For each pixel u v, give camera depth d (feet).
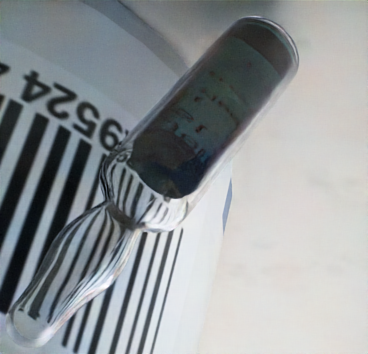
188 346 0.361
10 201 0.294
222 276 0.530
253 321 0.569
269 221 0.471
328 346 0.576
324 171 0.426
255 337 0.588
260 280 0.524
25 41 0.323
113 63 0.342
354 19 0.343
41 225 0.298
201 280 0.374
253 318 0.566
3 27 0.322
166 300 0.339
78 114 0.323
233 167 0.439
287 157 0.423
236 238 0.492
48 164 0.307
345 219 0.455
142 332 0.322
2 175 0.296
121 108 0.337
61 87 0.323
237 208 0.467
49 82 0.321
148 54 0.356
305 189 0.441
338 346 0.573
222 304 0.559
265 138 0.415
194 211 0.366
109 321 0.307
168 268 0.342
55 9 0.335
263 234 0.483
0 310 0.278
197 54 0.378
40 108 0.314
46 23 0.331
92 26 0.341
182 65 0.374
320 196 0.443
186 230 0.358
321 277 0.507
